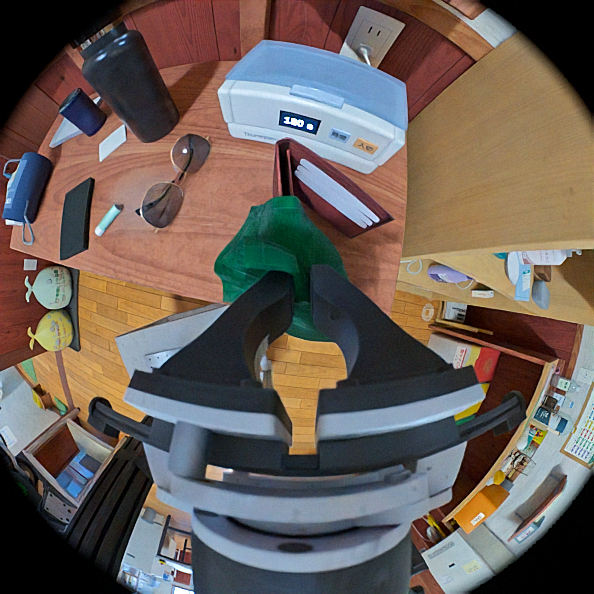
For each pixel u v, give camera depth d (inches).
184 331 18.72
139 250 7.47
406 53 4.55
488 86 2.72
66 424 22.88
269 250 3.28
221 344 2.31
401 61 5.39
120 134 6.08
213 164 7.71
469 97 4.35
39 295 17.45
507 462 13.17
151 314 34.60
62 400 28.29
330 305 2.90
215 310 19.12
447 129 6.93
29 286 14.30
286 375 40.17
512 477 12.04
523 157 2.89
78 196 5.75
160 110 5.12
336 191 6.16
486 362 29.05
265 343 3.18
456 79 4.52
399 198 9.31
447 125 6.83
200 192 7.76
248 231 6.41
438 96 6.73
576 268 7.49
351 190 5.62
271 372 33.34
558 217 2.10
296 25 4.03
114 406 33.46
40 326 17.89
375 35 3.82
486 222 5.50
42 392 24.75
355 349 2.42
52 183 5.01
